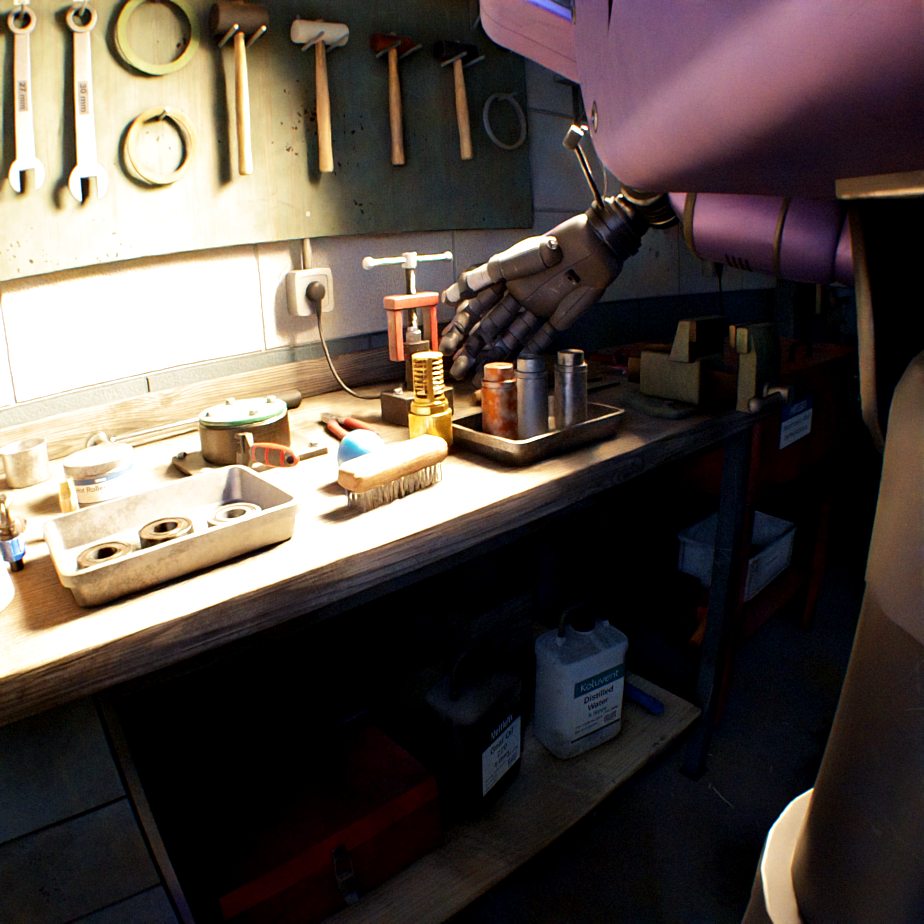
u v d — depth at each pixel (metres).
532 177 1.610
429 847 1.120
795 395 1.468
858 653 0.180
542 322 1.738
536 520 0.881
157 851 0.621
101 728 0.559
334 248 1.320
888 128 0.093
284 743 1.417
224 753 1.324
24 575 0.623
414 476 0.821
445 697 1.176
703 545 1.889
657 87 0.172
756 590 1.858
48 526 0.648
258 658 1.412
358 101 1.230
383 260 1.017
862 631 0.178
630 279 1.941
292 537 0.690
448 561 0.796
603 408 0.995
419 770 1.102
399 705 1.549
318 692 1.452
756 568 1.812
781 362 1.517
